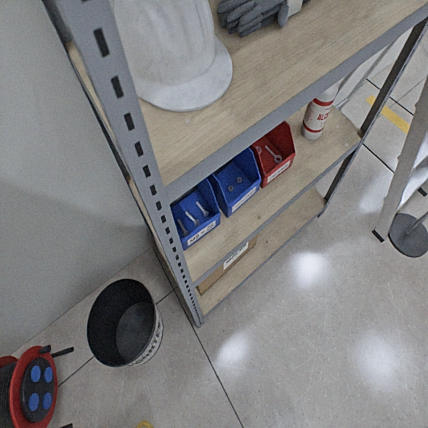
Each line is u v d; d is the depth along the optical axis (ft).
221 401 3.585
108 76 0.796
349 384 3.618
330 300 4.112
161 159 1.408
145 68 1.512
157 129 1.504
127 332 3.997
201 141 1.453
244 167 2.976
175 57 1.440
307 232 4.625
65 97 2.186
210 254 2.663
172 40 1.391
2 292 3.065
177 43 1.413
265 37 1.852
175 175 1.360
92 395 3.664
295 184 2.990
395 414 3.454
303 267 4.356
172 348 3.893
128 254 4.293
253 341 3.898
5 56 1.778
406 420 3.422
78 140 2.499
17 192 2.429
